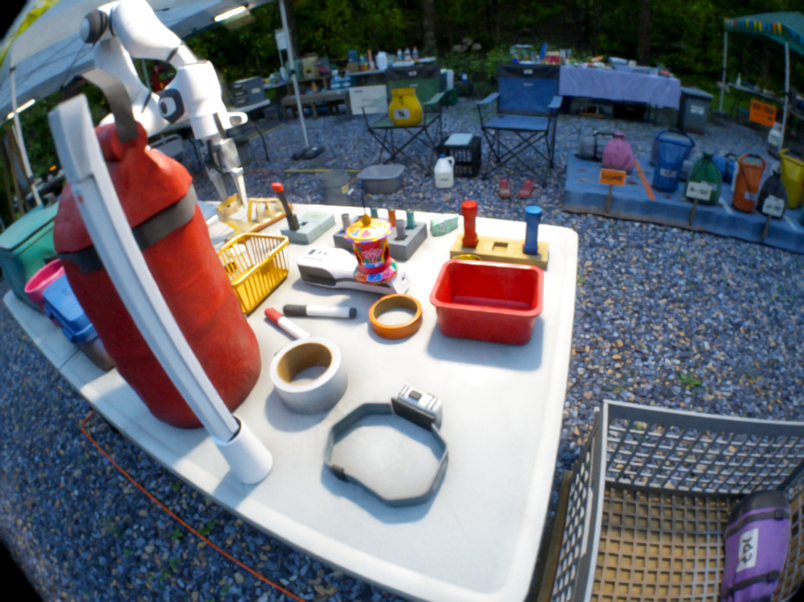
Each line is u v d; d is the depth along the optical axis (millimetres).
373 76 12881
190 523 1010
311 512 370
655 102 4372
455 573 308
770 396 1128
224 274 470
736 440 1032
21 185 2369
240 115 784
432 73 3281
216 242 936
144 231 321
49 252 730
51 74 2931
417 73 3324
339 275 678
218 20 3658
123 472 1140
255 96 3803
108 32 647
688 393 1240
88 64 3505
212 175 850
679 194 2345
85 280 313
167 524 1001
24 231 681
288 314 653
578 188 2485
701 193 2056
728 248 2003
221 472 411
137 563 863
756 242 2038
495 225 852
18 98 2553
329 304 670
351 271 672
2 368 1654
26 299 743
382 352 563
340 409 483
